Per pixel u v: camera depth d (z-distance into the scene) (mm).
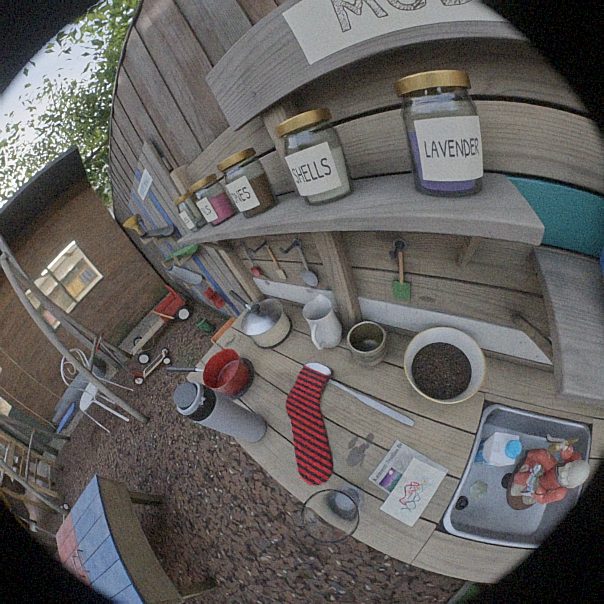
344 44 99
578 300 75
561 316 85
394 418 335
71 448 1291
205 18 128
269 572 373
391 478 254
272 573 367
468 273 253
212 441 1036
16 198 774
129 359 2261
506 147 106
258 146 319
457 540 104
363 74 144
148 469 959
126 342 2735
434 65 91
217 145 365
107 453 1142
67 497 684
